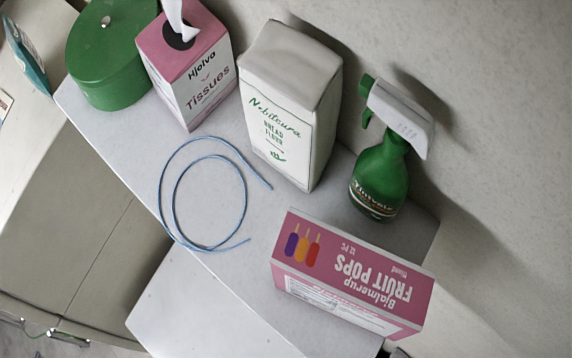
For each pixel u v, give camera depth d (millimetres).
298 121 452
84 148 941
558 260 420
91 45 598
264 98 461
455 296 736
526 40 272
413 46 382
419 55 385
